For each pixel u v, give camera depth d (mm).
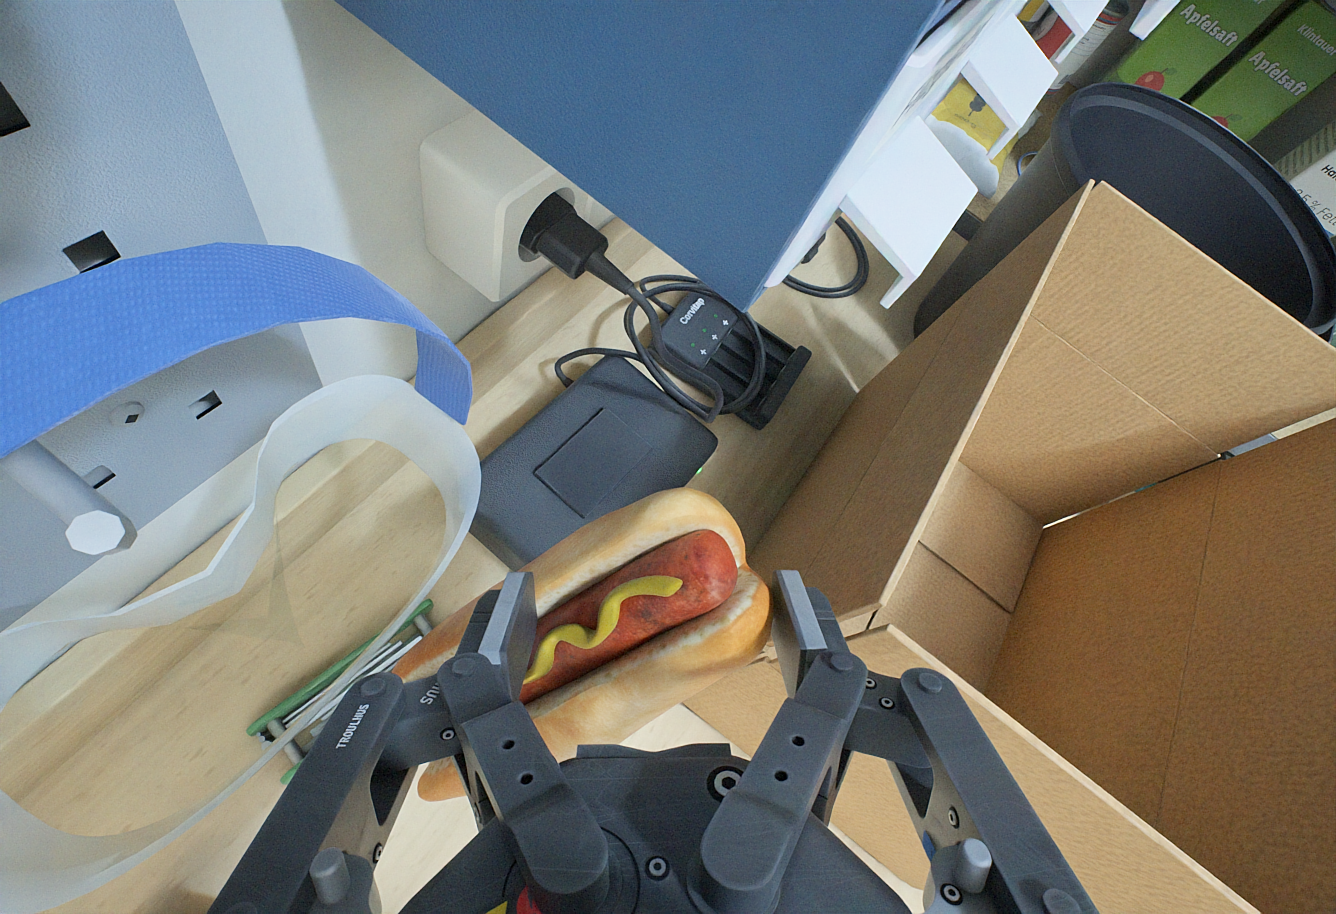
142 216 156
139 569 279
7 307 96
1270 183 482
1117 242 352
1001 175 714
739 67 110
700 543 167
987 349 279
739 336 507
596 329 493
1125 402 412
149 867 293
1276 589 307
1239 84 706
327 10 181
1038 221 435
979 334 311
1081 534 473
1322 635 273
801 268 587
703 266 146
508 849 107
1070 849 219
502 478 366
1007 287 328
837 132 108
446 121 252
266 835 108
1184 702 308
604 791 117
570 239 279
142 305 105
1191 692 308
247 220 182
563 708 183
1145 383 396
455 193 255
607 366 419
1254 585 319
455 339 388
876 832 339
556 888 92
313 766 120
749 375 497
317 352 282
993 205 683
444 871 104
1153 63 732
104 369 99
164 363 103
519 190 251
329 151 214
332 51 191
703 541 168
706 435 417
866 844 367
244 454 287
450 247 285
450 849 327
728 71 111
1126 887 214
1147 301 364
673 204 139
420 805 331
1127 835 190
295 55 182
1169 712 311
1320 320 421
